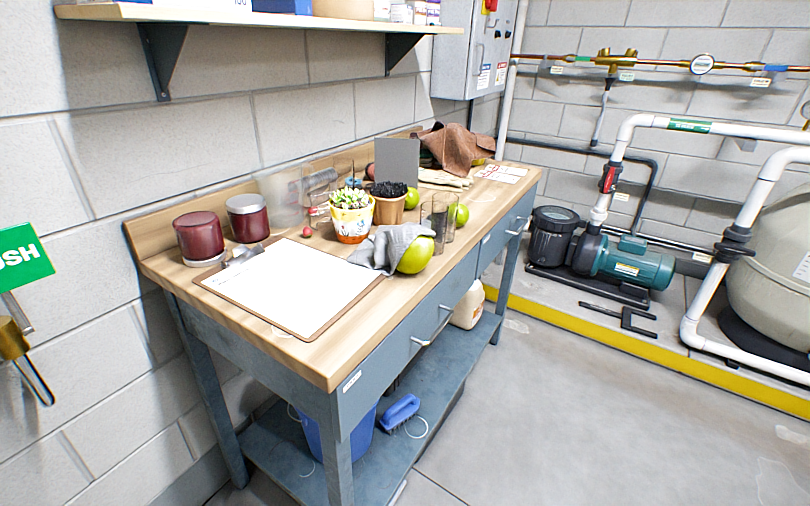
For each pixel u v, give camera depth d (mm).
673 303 1954
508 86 2267
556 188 2434
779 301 1470
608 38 1972
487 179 1283
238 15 608
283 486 1054
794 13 1589
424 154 1346
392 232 727
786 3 1590
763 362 1509
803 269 1387
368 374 639
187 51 759
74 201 673
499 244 1176
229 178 924
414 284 728
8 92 565
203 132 835
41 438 742
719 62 1668
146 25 677
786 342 1515
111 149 698
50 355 710
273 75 944
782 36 1634
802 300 1408
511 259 1570
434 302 817
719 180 1953
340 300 672
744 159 1866
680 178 2043
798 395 1464
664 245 2200
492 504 1198
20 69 569
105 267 747
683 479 1280
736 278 1647
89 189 687
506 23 1661
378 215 927
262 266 765
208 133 845
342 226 832
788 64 1657
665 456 1350
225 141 886
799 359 1523
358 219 820
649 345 1710
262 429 1200
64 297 703
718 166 1933
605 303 1941
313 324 615
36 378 589
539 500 1211
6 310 637
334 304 662
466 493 1225
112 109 684
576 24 2025
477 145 1327
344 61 1139
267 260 786
